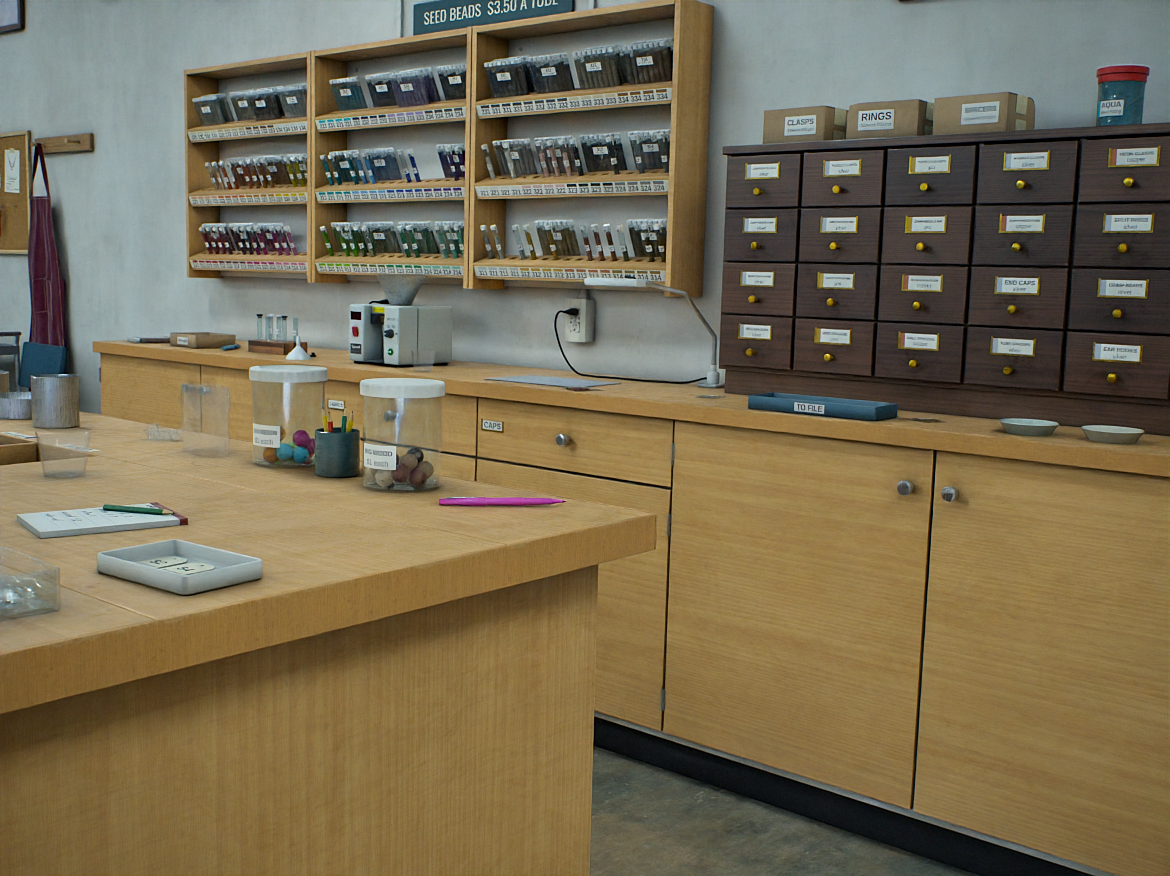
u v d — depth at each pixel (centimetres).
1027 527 231.1
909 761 250.6
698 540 279.6
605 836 263.3
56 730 96.2
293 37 432.6
